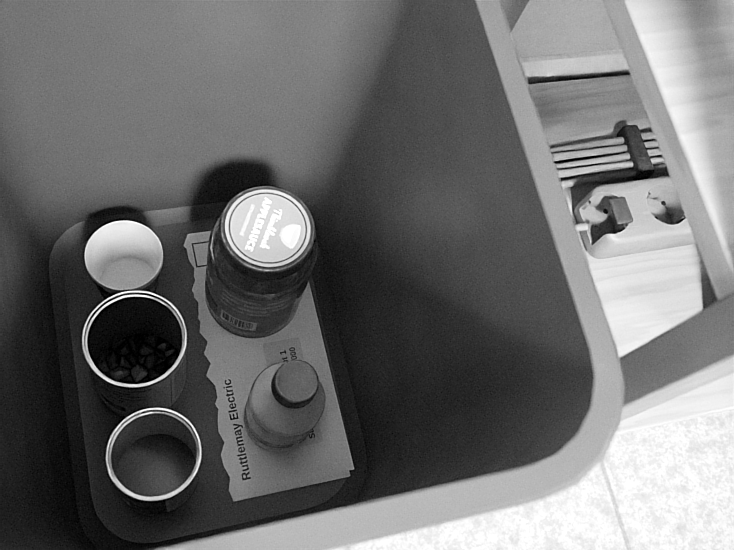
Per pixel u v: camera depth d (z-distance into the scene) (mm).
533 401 444
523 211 433
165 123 666
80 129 647
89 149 673
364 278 689
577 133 806
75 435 706
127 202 762
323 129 701
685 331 436
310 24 598
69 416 708
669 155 431
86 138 659
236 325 731
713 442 828
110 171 709
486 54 449
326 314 789
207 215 803
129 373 730
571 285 401
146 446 712
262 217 643
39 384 610
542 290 425
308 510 725
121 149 684
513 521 762
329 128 696
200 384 747
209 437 732
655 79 433
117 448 667
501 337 474
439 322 554
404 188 582
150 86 620
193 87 633
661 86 430
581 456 371
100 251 733
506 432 466
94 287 760
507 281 459
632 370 489
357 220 687
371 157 637
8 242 585
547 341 427
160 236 789
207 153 720
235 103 664
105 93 615
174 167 727
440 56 502
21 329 578
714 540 792
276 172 774
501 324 472
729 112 432
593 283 404
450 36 486
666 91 429
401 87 565
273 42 608
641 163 787
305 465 735
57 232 751
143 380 730
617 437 810
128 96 624
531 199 424
